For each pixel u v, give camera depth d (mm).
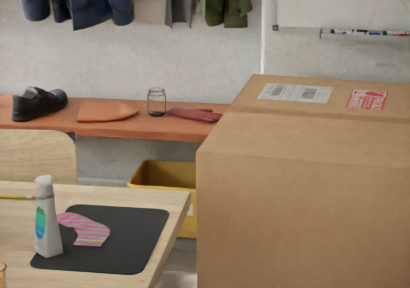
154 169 4371
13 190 2684
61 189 2690
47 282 2215
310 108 3217
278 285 2942
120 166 4477
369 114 3161
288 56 3608
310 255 2888
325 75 3611
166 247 2381
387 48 3548
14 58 4383
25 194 2660
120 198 2634
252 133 3006
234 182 2869
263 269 2936
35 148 2922
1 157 2938
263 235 2901
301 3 3526
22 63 4385
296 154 2847
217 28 4212
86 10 4097
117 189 2689
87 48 4321
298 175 2820
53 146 2916
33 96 4183
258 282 2953
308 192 2828
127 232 2439
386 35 3450
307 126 3061
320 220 2847
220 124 3080
